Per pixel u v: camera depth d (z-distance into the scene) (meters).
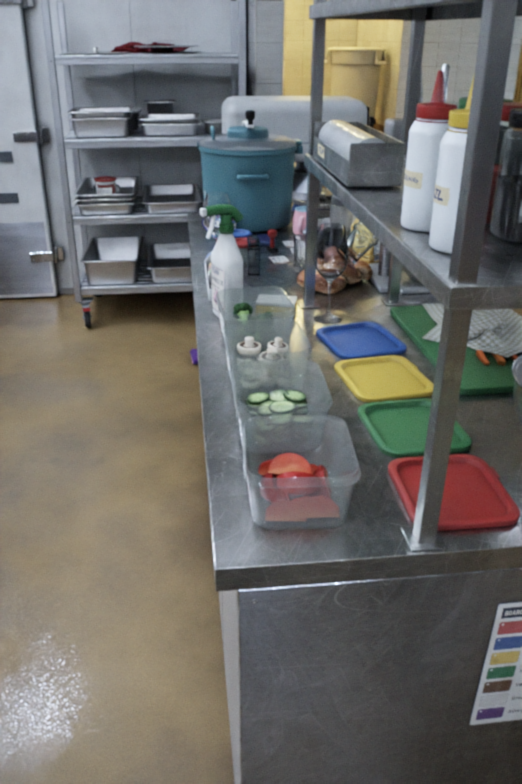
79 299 3.893
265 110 2.687
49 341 3.795
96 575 2.157
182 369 3.483
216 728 1.678
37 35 3.771
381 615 0.962
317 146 1.469
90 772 1.571
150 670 1.833
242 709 1.023
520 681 1.062
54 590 2.097
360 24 7.327
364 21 7.166
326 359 1.460
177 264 4.256
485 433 1.192
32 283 4.343
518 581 0.959
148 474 2.655
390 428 1.202
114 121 3.517
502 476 1.076
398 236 0.938
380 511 0.997
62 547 2.274
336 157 1.296
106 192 3.702
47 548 2.269
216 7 3.804
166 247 4.329
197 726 1.682
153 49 3.619
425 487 0.889
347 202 1.203
